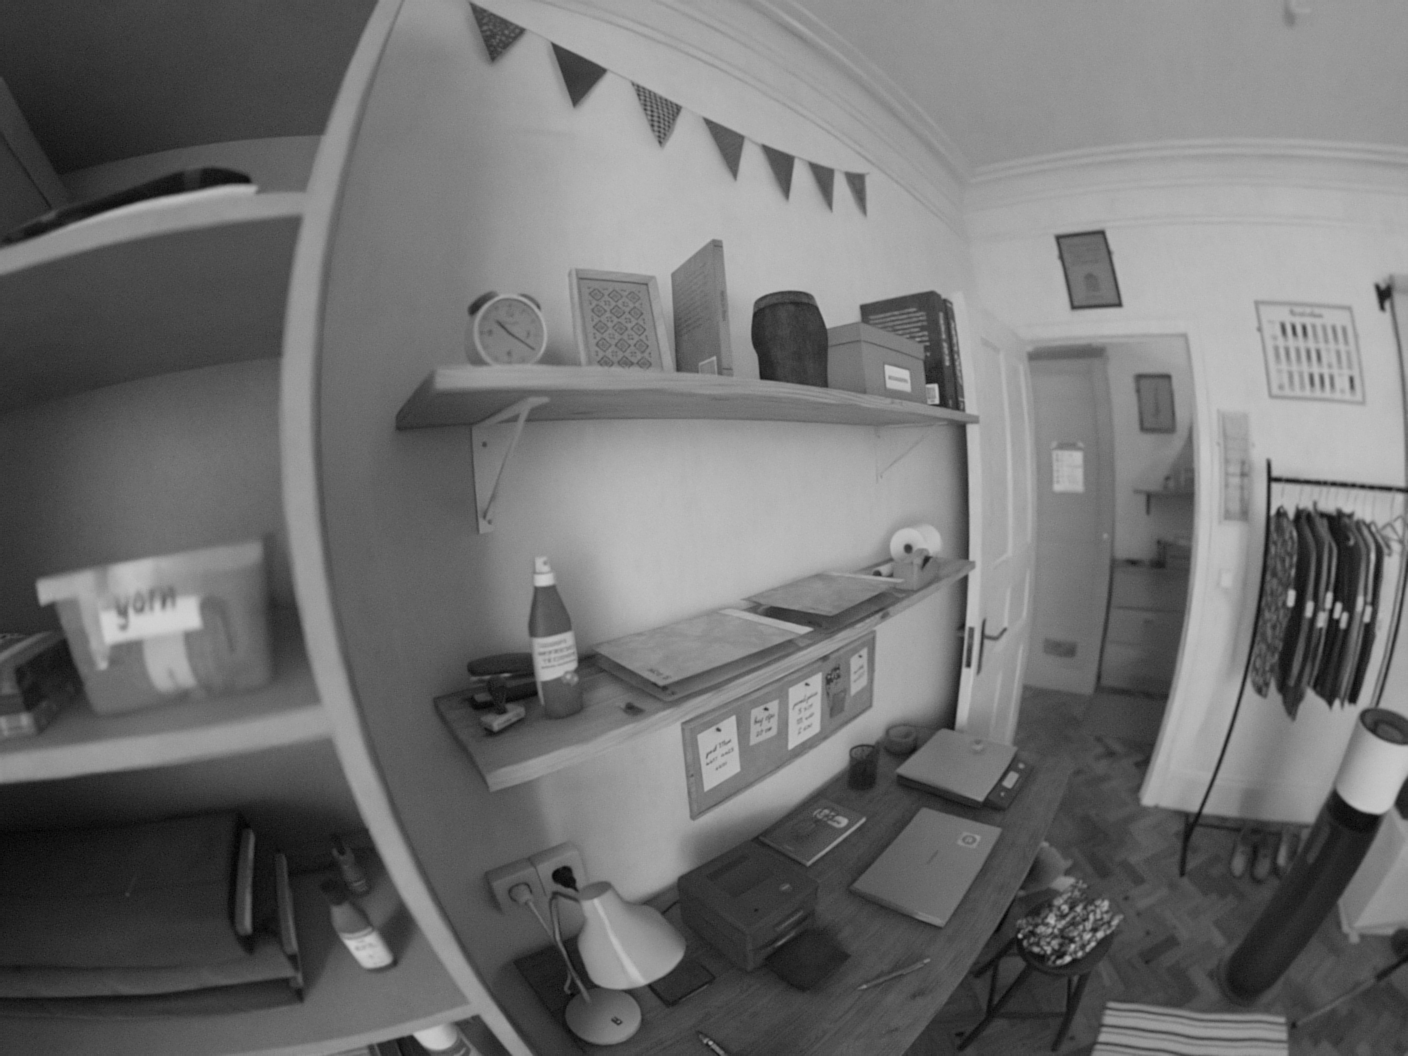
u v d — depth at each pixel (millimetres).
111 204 105
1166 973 610
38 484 185
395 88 459
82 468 242
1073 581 2717
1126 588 2540
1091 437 2511
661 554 872
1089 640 2642
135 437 301
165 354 278
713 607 957
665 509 873
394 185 510
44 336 108
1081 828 1521
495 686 535
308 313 213
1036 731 2418
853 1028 484
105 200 97
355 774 242
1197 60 428
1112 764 1867
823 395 721
